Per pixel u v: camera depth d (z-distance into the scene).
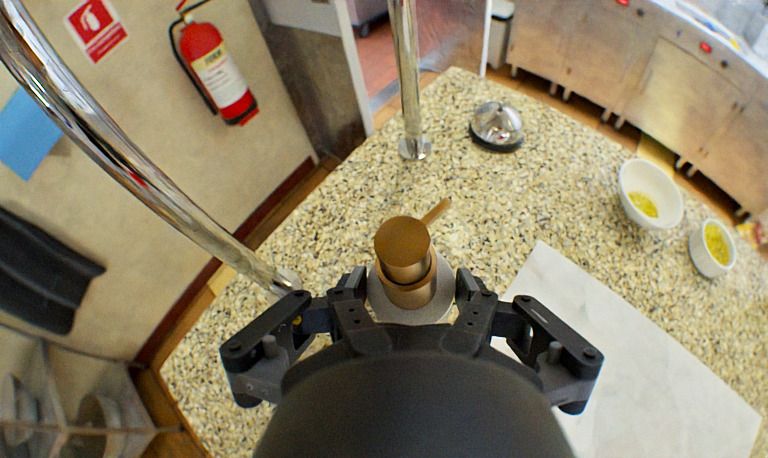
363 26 2.213
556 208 0.349
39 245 0.530
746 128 0.783
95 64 0.494
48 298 0.600
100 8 0.409
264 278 0.275
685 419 0.199
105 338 0.907
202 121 0.944
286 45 1.017
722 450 0.158
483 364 0.051
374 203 0.381
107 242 0.799
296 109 1.295
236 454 0.248
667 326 0.257
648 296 0.279
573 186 0.362
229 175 1.189
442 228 0.354
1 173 0.338
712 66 0.767
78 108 0.080
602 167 0.371
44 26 0.287
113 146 0.107
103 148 0.101
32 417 0.365
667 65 0.970
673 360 0.237
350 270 0.342
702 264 0.265
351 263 0.346
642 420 0.215
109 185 0.728
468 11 1.390
